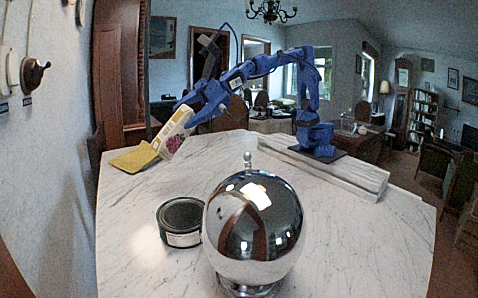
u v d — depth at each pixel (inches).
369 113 121.67
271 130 80.55
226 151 25.65
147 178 17.76
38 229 8.00
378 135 55.82
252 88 284.49
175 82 131.40
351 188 16.05
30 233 6.76
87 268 16.42
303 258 9.70
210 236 6.54
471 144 82.23
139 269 8.39
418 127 137.53
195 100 15.31
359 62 131.25
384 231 10.84
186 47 128.74
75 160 22.07
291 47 175.68
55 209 12.00
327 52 154.79
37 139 10.05
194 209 11.81
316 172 19.29
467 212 36.42
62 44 15.63
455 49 78.45
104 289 6.72
